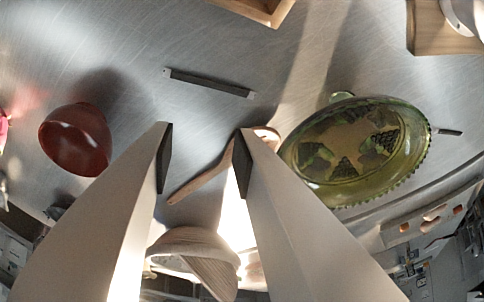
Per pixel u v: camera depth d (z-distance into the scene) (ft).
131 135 1.119
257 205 0.238
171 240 1.688
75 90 0.883
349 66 0.832
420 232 2.503
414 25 0.624
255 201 0.247
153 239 2.295
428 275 15.054
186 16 0.692
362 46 0.759
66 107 0.791
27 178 1.487
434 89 0.867
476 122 1.001
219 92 0.941
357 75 0.861
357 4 0.633
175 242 1.657
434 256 5.690
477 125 1.021
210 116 1.038
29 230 6.259
